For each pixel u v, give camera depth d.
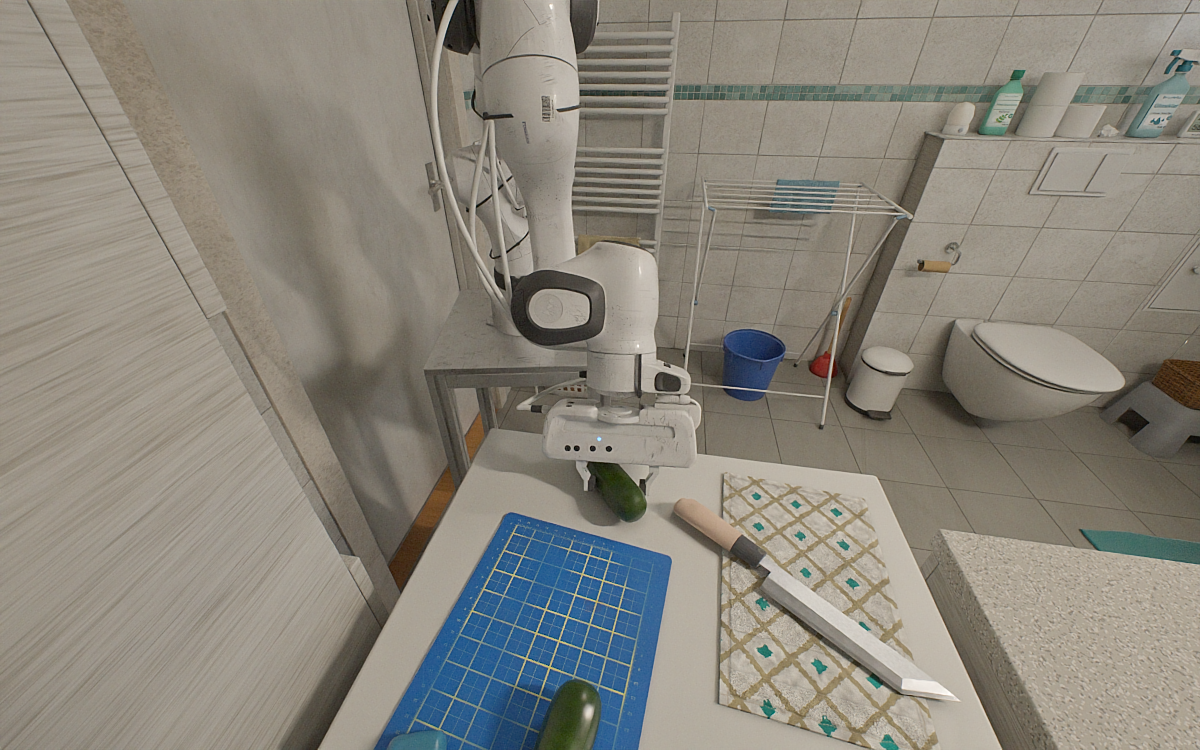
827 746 0.388
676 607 0.487
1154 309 1.810
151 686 0.304
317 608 0.456
